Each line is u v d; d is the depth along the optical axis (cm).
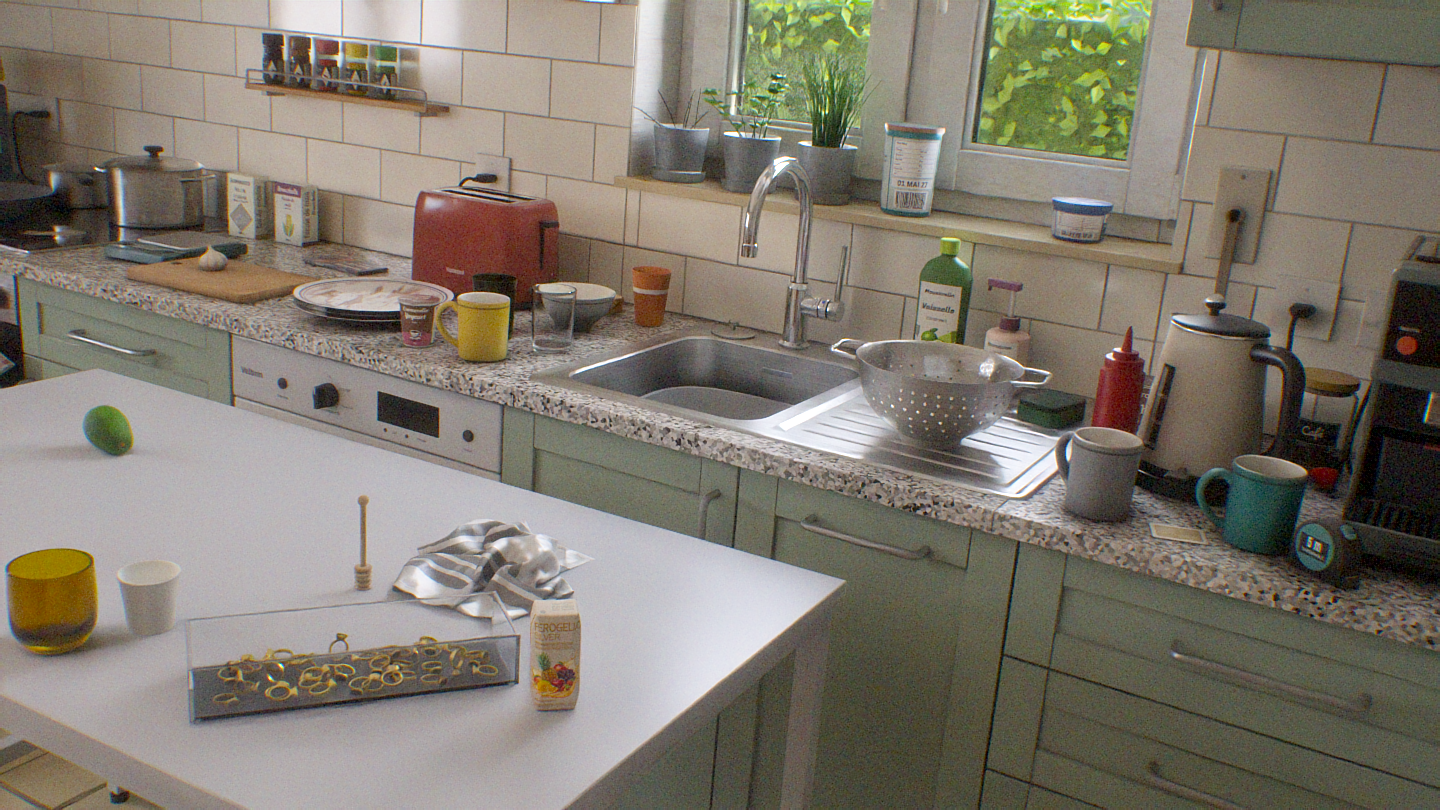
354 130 283.5
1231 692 151.8
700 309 248.2
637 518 191.7
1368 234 188.1
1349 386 176.9
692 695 131.2
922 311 215.5
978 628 166.6
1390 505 158.8
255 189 287.4
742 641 143.3
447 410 205.5
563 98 254.1
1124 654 157.5
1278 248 194.6
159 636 134.7
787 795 167.3
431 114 269.4
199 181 296.3
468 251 242.1
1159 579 153.4
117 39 316.6
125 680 125.9
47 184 306.8
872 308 230.0
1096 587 157.5
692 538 170.3
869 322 230.9
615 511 193.5
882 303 228.8
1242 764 152.9
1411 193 184.3
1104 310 209.5
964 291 211.9
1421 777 143.2
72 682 124.8
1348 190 188.2
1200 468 167.7
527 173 262.3
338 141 286.7
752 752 189.0
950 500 162.8
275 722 120.8
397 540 162.6
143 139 319.4
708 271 245.5
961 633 167.9
